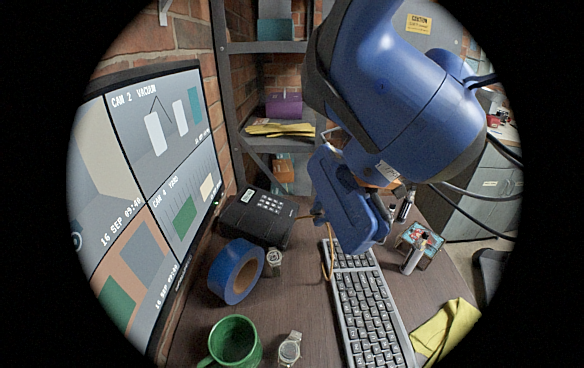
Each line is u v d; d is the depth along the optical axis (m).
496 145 0.141
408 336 0.362
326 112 0.189
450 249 1.402
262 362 0.332
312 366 0.328
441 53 0.189
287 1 0.602
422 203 1.559
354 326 0.372
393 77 0.139
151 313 0.204
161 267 0.233
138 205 0.198
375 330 0.365
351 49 0.135
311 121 1.007
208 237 0.578
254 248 0.416
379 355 0.325
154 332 0.204
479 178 1.063
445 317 0.378
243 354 0.338
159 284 0.226
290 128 0.841
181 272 0.281
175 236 0.269
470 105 0.133
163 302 0.230
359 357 0.319
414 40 0.976
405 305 0.418
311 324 0.393
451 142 0.136
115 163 0.167
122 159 0.176
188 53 0.435
